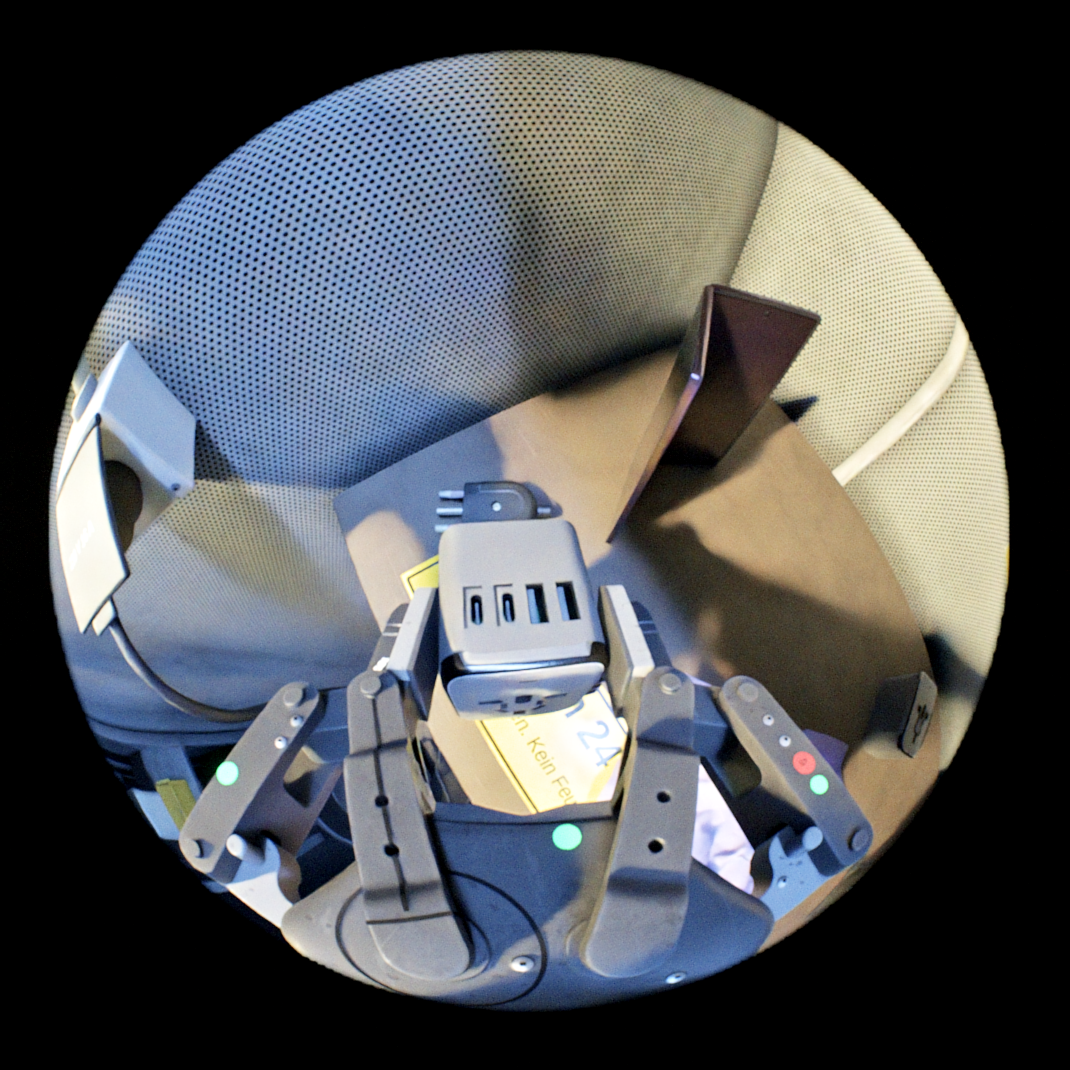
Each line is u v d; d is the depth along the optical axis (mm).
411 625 94
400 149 95
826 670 212
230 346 132
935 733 166
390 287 163
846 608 229
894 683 185
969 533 147
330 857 729
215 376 139
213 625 315
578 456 278
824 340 234
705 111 97
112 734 260
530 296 217
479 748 202
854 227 128
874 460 234
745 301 132
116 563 68
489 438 284
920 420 174
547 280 211
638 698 77
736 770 69
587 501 264
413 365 220
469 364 246
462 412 287
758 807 54
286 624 418
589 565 246
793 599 234
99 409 62
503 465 275
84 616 60
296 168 76
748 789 64
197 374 129
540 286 213
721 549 250
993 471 95
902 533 234
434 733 205
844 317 200
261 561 289
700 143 130
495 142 110
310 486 256
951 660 178
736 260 262
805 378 277
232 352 136
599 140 123
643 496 266
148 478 105
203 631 310
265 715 61
